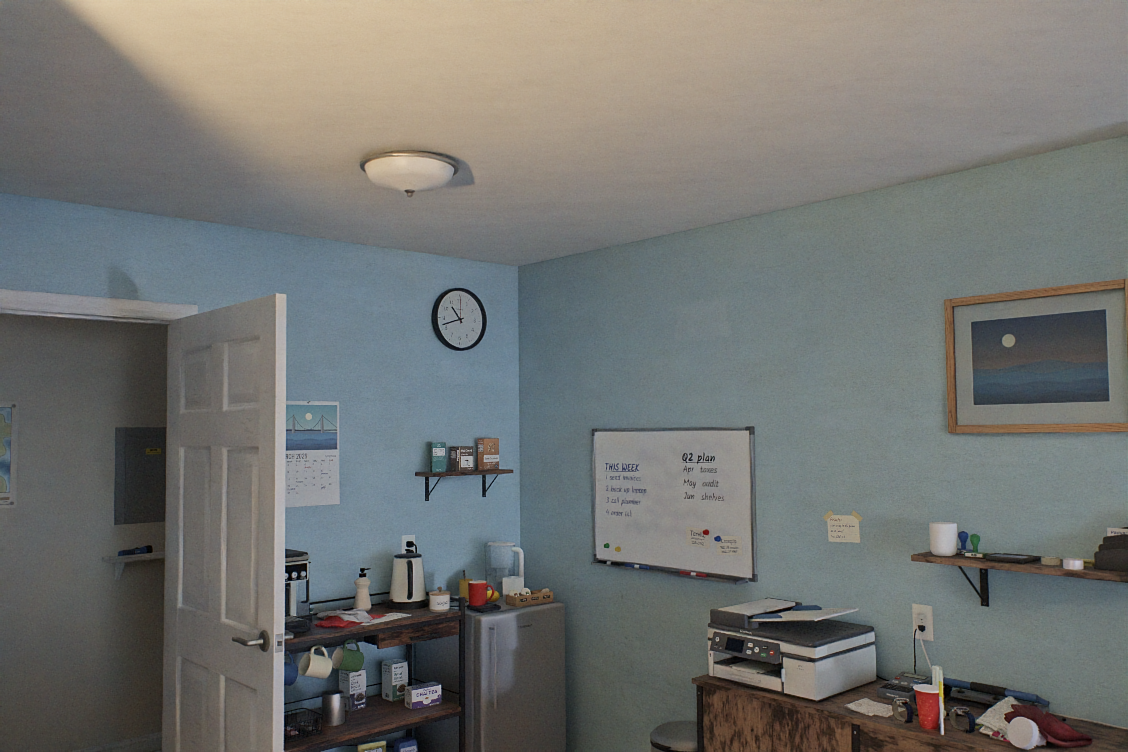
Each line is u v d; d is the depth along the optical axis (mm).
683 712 3938
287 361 3957
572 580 4458
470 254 4488
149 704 4863
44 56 2118
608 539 4269
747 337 3747
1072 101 2478
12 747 4449
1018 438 2968
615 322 4294
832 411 3457
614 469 4253
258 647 2981
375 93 2360
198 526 3373
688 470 3933
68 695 4615
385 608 4020
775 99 2432
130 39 2030
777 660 3060
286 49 2087
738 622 3212
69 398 4675
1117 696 2746
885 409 3303
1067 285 2853
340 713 3700
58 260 3390
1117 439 2763
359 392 4177
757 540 3686
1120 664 2742
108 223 3509
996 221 3038
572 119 2569
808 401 3533
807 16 1948
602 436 4316
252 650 3013
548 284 4643
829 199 3491
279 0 1853
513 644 4028
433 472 4291
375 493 4209
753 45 2091
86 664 4674
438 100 2413
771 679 3092
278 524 2931
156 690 4889
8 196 3294
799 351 3568
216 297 3767
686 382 3974
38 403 4583
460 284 4573
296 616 3603
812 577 3500
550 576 4573
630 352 4219
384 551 4226
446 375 4494
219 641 3203
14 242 3300
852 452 3392
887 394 3299
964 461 3092
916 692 2735
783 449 3609
